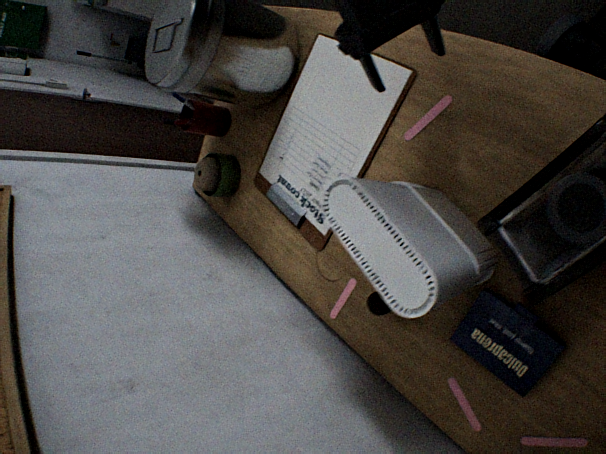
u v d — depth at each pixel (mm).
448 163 407
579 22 729
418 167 437
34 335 326
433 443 399
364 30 302
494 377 362
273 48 538
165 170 957
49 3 2039
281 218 629
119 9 2028
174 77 484
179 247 628
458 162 398
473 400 379
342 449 356
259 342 481
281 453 328
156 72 507
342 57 515
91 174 755
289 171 606
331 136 536
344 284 528
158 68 502
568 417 292
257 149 677
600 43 678
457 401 394
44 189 610
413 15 298
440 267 248
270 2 1972
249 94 583
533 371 314
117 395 315
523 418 331
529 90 330
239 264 654
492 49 356
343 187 293
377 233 270
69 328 361
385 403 448
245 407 369
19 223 484
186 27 433
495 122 362
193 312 485
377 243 270
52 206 571
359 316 508
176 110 1813
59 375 300
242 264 658
